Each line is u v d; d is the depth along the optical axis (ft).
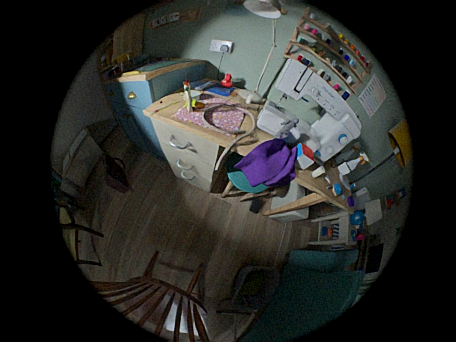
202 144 1.290
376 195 1.958
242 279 1.578
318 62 0.881
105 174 1.447
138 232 1.952
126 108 1.361
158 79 0.959
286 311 0.751
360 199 2.450
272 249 2.685
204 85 1.460
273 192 3.719
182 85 1.516
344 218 2.037
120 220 1.858
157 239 2.074
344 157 1.408
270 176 1.080
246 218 3.038
